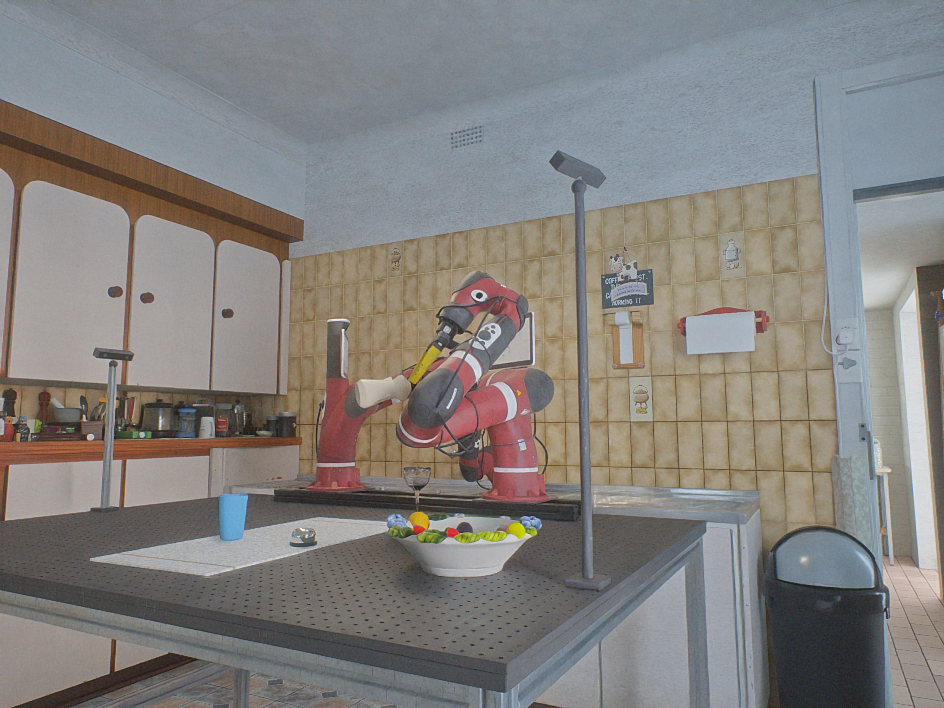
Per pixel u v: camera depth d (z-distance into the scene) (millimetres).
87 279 2856
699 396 2805
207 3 2605
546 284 3183
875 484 2506
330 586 1093
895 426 5832
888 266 4382
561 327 3126
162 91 3134
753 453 2686
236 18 2699
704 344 2701
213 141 3393
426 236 3537
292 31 2788
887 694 2391
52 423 3006
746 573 2163
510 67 3069
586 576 1091
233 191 3491
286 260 3938
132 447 2865
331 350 2401
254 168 3633
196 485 3182
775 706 2562
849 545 2215
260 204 3649
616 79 3107
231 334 3537
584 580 1077
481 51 2939
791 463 2618
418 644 796
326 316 3803
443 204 3514
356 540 1546
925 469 5261
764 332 2711
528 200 3282
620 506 2379
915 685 2842
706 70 2935
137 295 3061
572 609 949
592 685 2362
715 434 2760
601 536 1592
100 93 2863
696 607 1806
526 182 3297
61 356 2740
